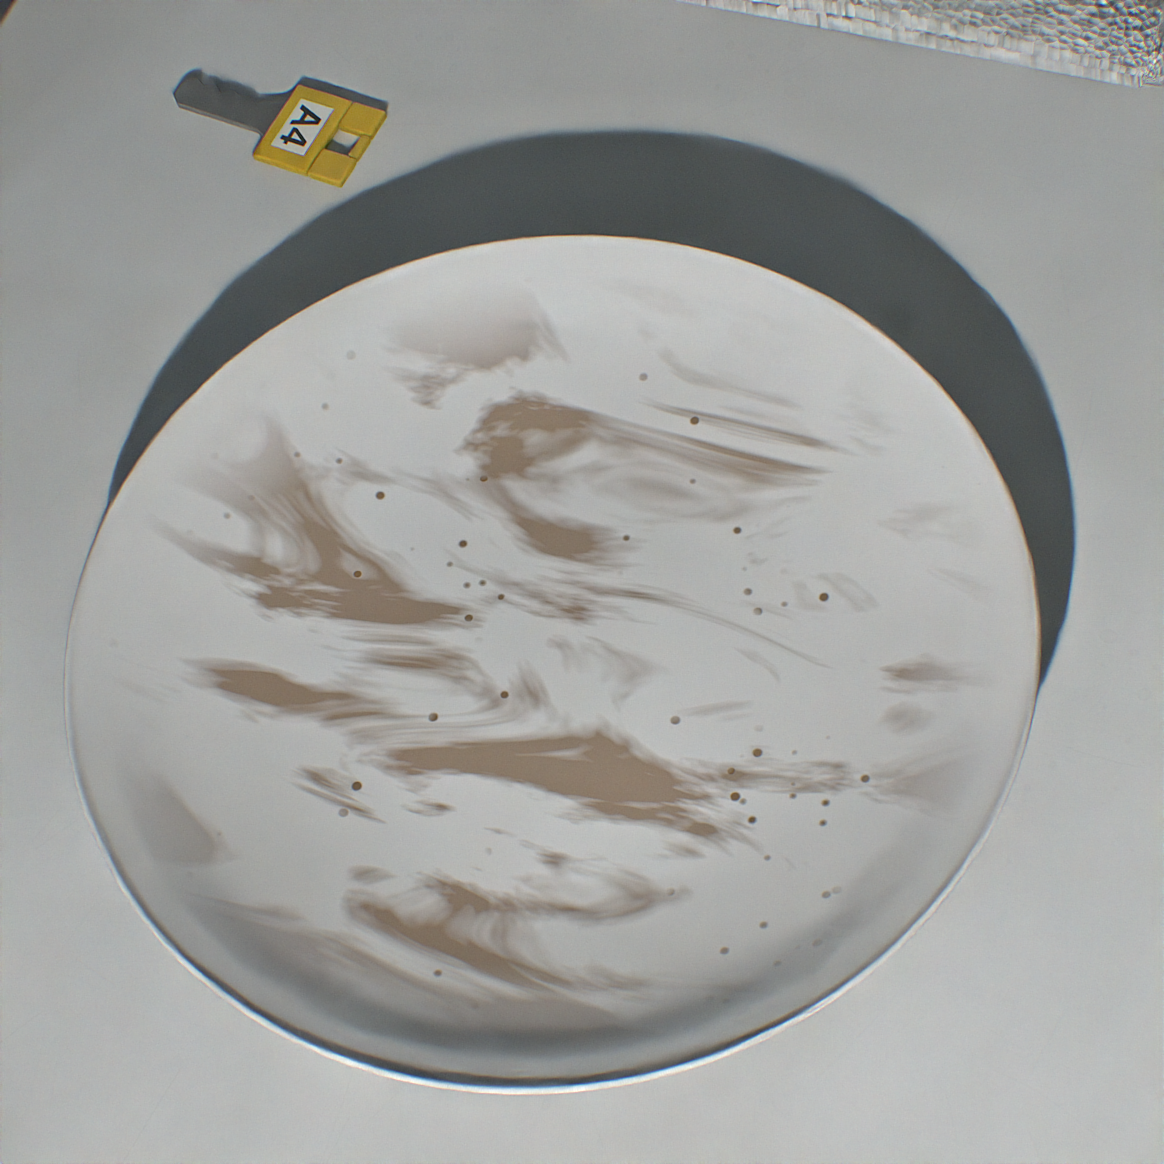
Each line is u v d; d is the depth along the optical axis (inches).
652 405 27.60
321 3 30.79
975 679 25.64
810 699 26.09
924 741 25.57
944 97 29.40
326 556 27.26
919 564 26.41
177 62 30.60
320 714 26.51
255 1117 25.00
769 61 29.83
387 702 26.50
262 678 26.68
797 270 28.57
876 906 24.66
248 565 27.18
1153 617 26.41
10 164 30.19
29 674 27.28
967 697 25.60
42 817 26.56
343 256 29.19
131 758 26.06
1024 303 28.14
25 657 27.38
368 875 25.66
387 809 25.99
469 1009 24.79
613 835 25.66
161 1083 25.23
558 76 30.00
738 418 27.41
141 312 29.11
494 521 27.28
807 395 27.32
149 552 27.04
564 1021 24.62
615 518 27.17
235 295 29.10
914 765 25.47
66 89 30.59
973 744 25.29
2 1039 25.56
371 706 26.50
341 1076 25.10
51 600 27.64
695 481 27.26
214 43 30.68
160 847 25.60
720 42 30.01
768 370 27.48
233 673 26.69
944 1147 24.27
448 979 25.01
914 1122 24.40
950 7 29.37
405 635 26.81
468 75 30.12
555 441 27.61
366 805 26.03
